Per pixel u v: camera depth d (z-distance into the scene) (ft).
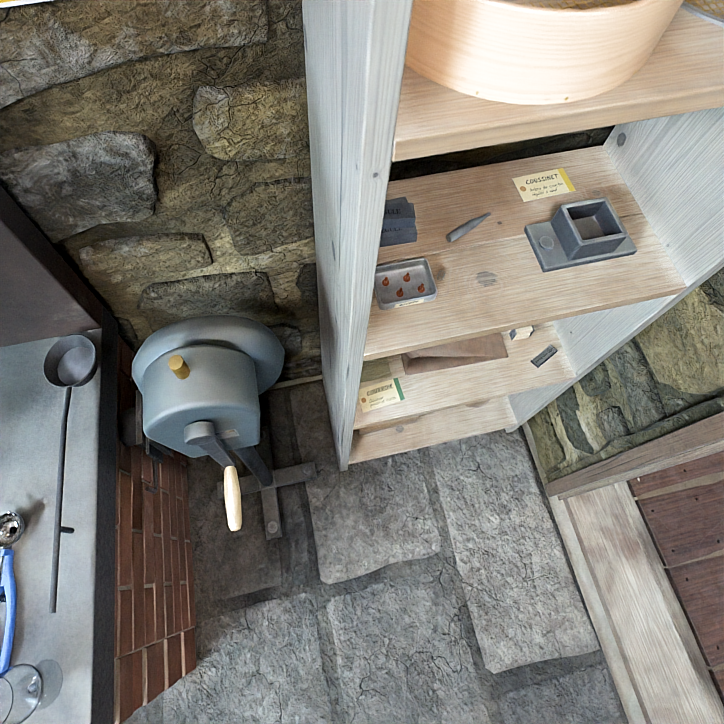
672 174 2.617
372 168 1.314
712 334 2.806
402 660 4.507
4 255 2.560
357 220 1.503
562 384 4.099
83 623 2.589
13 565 2.721
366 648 4.555
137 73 2.143
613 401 3.895
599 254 2.671
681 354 3.063
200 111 2.349
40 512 2.850
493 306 2.599
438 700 4.363
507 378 3.879
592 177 3.002
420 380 3.883
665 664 4.448
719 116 2.290
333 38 1.379
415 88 1.332
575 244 2.573
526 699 4.353
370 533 5.012
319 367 5.602
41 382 3.224
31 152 2.351
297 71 2.350
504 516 5.067
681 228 2.616
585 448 4.356
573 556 4.964
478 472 5.276
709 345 2.839
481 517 5.067
